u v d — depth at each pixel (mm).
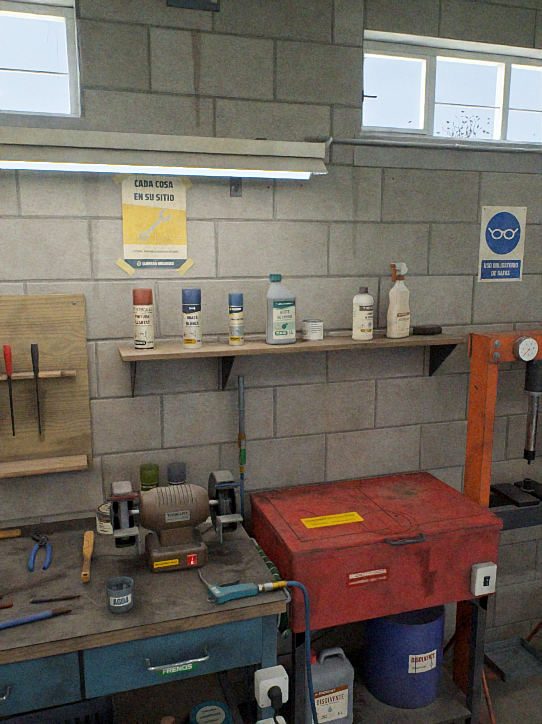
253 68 2084
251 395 2284
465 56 2422
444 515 2095
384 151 2274
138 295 1973
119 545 1760
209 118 2069
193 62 2023
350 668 2118
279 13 2080
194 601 1656
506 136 2537
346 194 2261
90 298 2053
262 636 1699
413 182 2334
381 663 2240
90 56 1929
